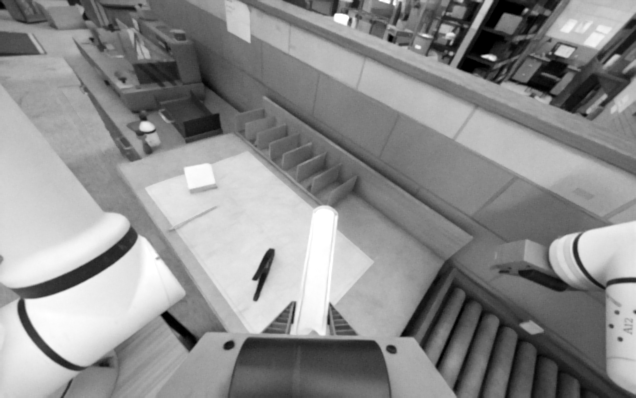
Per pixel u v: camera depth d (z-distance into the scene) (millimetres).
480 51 4213
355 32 860
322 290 225
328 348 108
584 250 353
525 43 4942
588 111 1967
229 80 1447
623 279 292
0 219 274
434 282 893
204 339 136
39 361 314
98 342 358
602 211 548
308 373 97
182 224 782
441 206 832
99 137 2147
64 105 2380
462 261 875
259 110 1244
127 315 379
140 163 948
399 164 874
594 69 1710
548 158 572
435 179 801
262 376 96
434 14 5754
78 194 335
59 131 2107
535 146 579
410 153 822
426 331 640
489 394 613
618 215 533
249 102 1402
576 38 6219
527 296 764
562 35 6358
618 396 639
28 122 295
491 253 783
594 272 342
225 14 1182
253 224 840
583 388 676
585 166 534
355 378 97
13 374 299
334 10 6314
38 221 294
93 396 438
